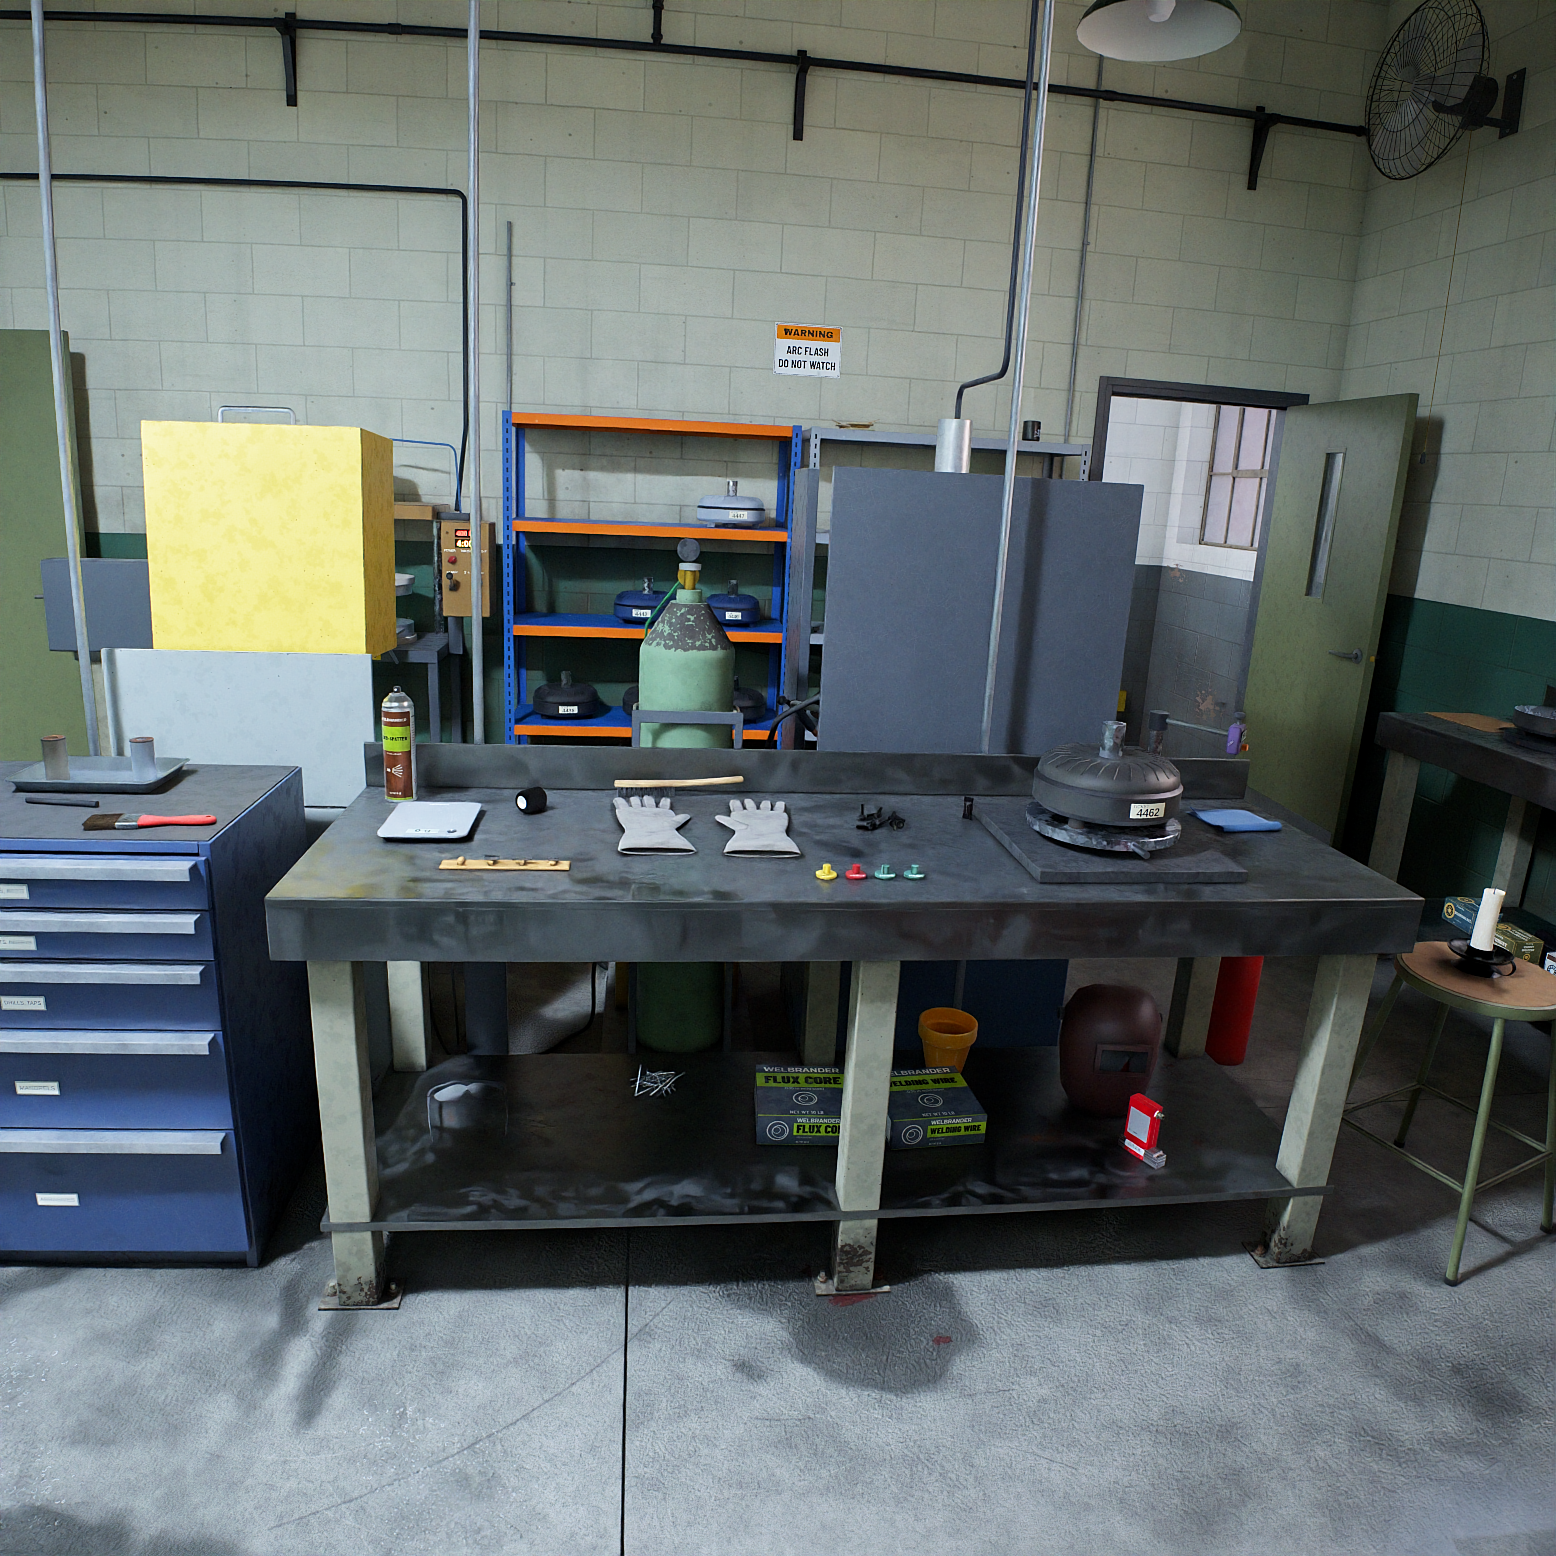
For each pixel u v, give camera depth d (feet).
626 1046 9.108
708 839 7.035
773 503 16.014
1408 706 14.994
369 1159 6.385
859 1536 5.251
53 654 14.553
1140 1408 6.106
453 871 6.234
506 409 15.231
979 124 14.946
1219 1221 7.816
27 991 6.135
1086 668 8.507
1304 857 7.258
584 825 7.190
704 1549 5.142
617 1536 5.184
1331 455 15.413
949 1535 5.274
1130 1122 7.499
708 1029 9.085
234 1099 6.526
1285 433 16.503
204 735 7.909
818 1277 7.044
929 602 8.223
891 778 8.279
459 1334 6.427
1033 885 6.486
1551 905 12.403
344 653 7.910
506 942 5.932
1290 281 16.015
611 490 15.695
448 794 7.724
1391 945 6.622
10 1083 6.270
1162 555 22.492
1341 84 15.329
